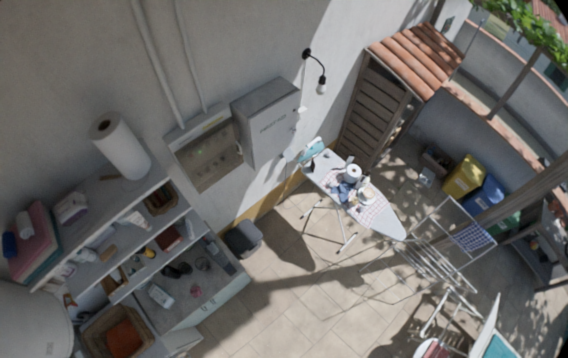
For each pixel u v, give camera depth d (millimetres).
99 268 810
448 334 1889
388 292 2179
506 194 2178
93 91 564
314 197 2721
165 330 1271
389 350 1873
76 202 615
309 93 1490
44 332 547
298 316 2083
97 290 1214
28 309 526
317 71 1368
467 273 2222
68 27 382
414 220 2580
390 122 1836
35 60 363
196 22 656
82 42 442
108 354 1107
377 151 2168
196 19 648
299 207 2657
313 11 964
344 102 2005
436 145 2917
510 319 1839
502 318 1870
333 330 2009
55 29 357
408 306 2092
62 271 708
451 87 2380
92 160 713
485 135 2248
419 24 1840
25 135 453
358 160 2479
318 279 2270
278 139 1306
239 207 1967
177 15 572
